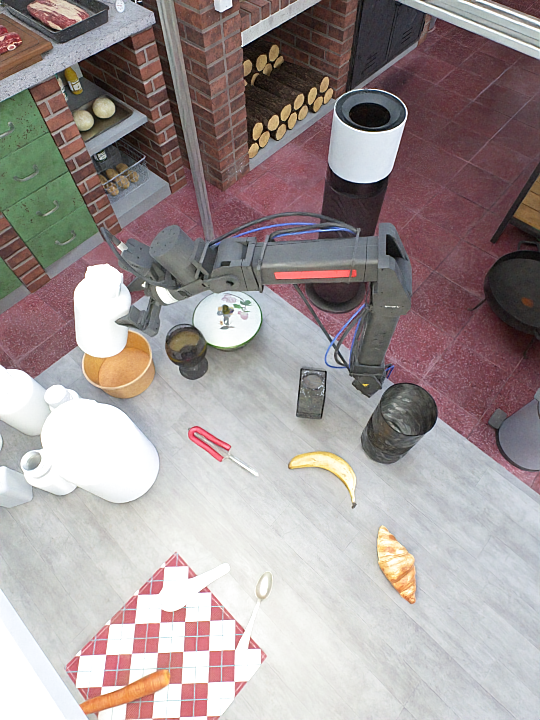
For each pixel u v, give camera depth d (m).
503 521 0.851
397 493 0.877
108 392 0.944
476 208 2.525
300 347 1.037
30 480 0.787
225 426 0.943
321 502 0.868
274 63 2.862
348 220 1.666
